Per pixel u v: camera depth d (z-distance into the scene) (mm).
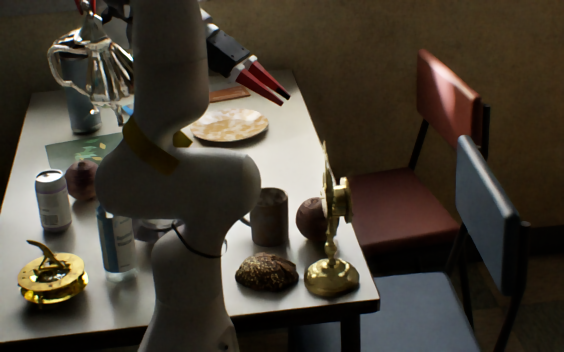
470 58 2950
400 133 3032
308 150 2366
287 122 2519
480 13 2891
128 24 1776
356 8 2836
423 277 2342
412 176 2805
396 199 2689
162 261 1526
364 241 2502
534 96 3033
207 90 1459
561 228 3258
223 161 1463
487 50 2946
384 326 2176
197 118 1458
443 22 2889
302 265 1911
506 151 3107
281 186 2208
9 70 2788
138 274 1911
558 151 3130
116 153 1482
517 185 3167
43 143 2478
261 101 2650
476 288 3131
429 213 2612
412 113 3007
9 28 2735
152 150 1443
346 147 3030
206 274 1536
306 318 1792
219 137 2440
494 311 3016
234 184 1452
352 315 1802
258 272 1835
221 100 2663
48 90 2829
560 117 3077
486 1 2877
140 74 1426
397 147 3052
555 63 2993
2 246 2033
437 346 2103
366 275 1868
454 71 2963
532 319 2970
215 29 1940
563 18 2931
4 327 1776
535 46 2960
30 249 2016
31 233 2075
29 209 2170
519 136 3089
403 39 2897
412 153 2849
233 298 1822
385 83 2951
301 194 2169
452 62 2949
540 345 2856
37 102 2723
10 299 1856
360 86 2946
